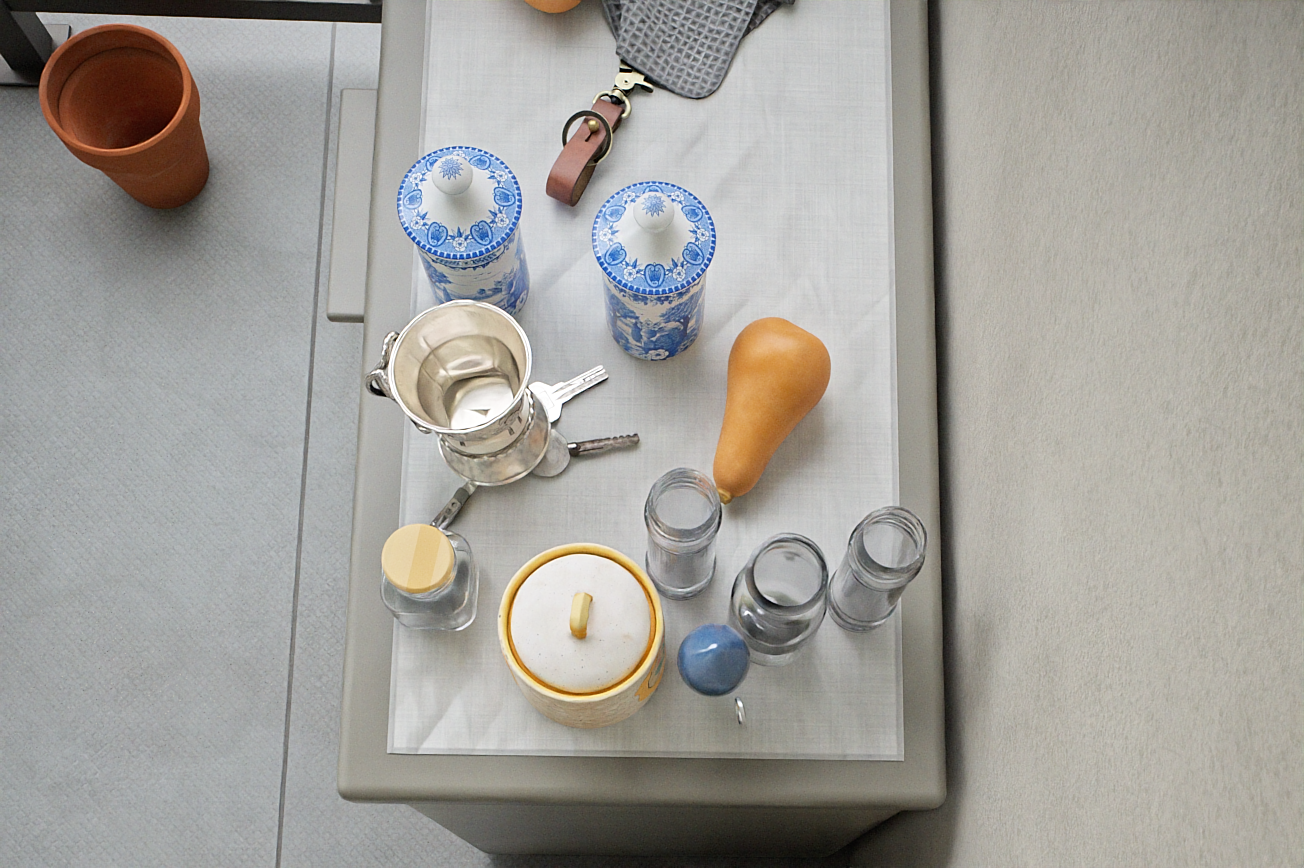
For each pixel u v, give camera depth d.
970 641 0.840
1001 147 0.779
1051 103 0.678
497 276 0.824
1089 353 0.611
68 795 1.347
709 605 0.855
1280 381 0.420
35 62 1.472
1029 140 0.718
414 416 0.771
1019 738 0.721
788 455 0.875
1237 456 0.450
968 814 0.838
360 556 0.853
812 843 1.184
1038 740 0.684
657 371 0.882
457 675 0.840
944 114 0.944
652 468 0.870
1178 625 0.500
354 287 0.899
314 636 1.386
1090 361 0.609
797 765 0.839
